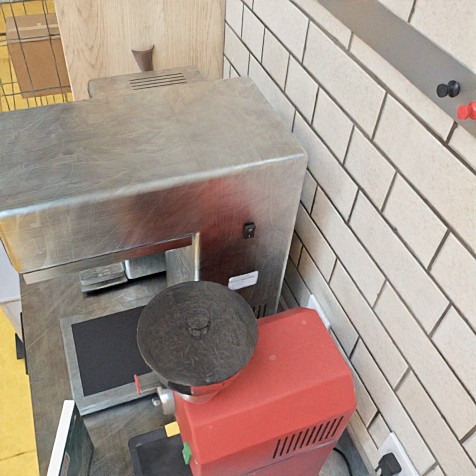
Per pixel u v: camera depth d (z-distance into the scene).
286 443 0.760
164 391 0.803
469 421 0.678
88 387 1.111
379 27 0.663
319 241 0.999
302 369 0.748
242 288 0.958
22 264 0.710
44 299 1.318
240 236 0.842
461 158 0.585
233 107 0.839
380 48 0.671
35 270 0.736
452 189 0.610
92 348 1.179
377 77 0.701
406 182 0.693
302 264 1.107
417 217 0.688
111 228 0.722
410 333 0.767
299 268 1.128
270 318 0.833
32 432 1.978
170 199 0.723
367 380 0.936
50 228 0.681
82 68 1.173
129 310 1.258
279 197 0.806
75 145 0.746
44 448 1.056
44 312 1.290
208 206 0.762
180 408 0.747
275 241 0.888
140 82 1.145
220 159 0.740
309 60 0.873
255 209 0.806
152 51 1.199
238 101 0.853
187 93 0.862
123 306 1.269
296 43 0.904
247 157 0.747
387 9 0.639
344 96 0.793
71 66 1.160
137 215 0.722
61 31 1.095
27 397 2.076
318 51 0.837
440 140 0.611
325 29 0.801
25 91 1.904
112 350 1.178
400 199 0.715
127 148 0.747
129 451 1.031
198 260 0.851
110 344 1.189
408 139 0.668
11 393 2.084
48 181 0.687
